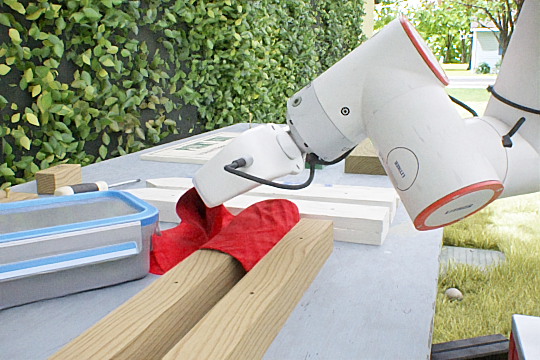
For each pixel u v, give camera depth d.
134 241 0.541
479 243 2.843
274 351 0.430
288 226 0.620
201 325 0.393
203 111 1.887
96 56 1.352
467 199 0.450
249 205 0.743
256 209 0.644
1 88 1.077
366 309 0.502
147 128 1.593
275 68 2.534
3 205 0.594
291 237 0.587
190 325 0.459
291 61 2.680
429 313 0.494
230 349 0.360
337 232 0.692
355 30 4.310
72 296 0.534
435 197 0.438
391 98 0.478
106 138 1.373
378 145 0.490
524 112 0.477
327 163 0.559
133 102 1.439
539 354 0.500
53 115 1.221
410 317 0.486
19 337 0.454
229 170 0.459
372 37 0.513
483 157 0.454
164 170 1.154
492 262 2.648
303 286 0.530
